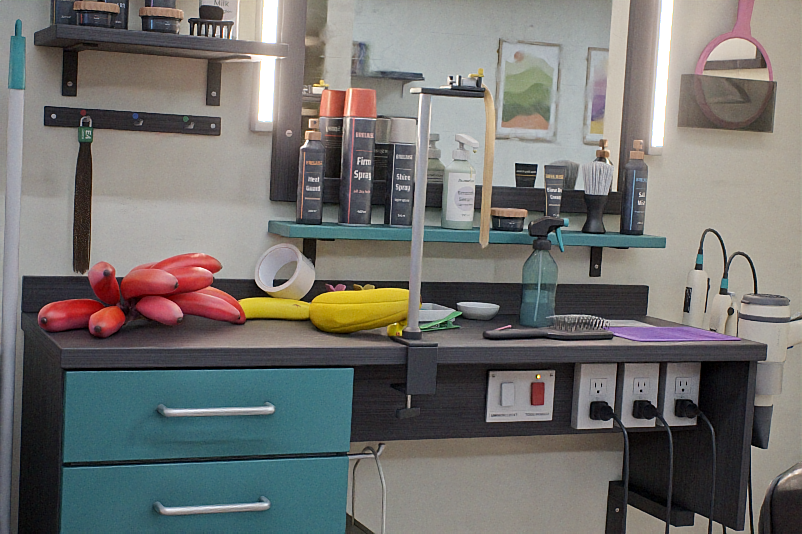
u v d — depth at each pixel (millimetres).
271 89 2367
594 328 2332
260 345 2034
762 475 2920
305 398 2060
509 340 2246
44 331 2053
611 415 2367
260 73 2357
